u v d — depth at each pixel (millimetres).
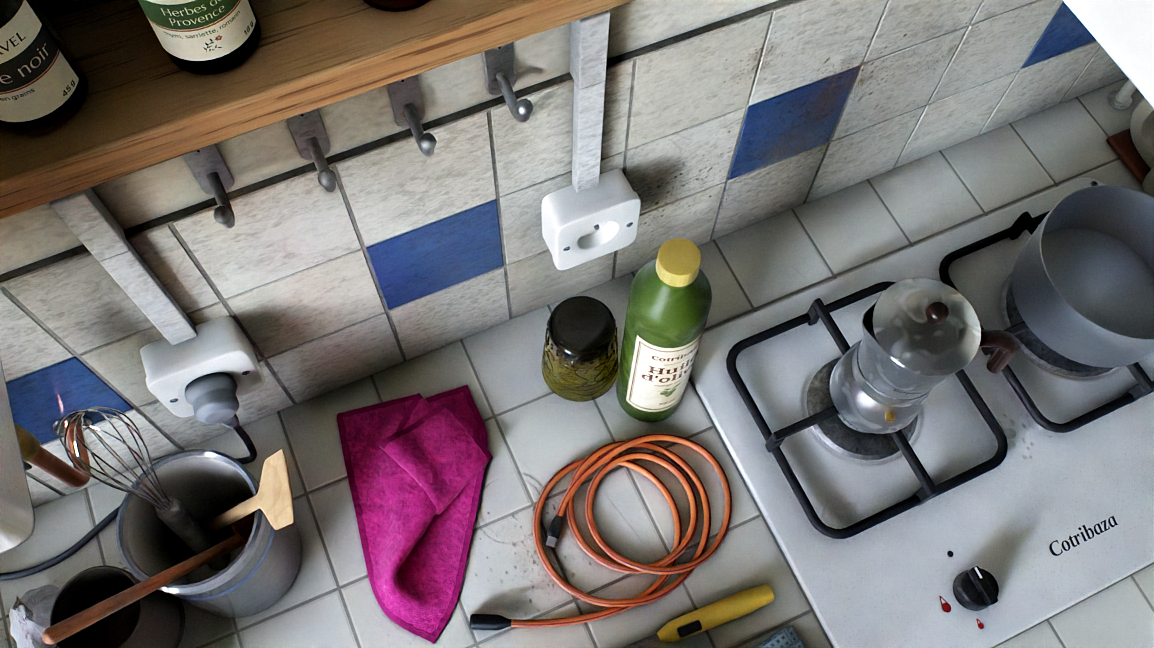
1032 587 917
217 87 433
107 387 815
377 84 457
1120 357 936
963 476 946
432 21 450
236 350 784
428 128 704
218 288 761
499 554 935
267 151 661
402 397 1001
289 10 452
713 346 1019
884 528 940
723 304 1049
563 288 1024
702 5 725
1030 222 1037
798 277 1064
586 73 705
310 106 450
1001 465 967
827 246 1081
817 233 1088
